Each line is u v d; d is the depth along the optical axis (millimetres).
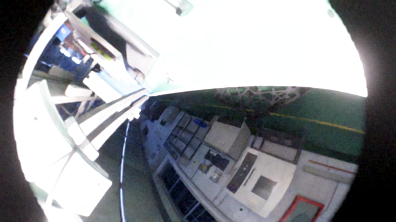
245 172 1208
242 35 68
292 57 51
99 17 101
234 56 96
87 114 69
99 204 1061
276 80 83
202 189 2008
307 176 718
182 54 144
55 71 327
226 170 1780
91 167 63
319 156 693
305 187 637
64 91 468
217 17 64
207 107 2699
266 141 1700
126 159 3355
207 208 1587
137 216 1485
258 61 82
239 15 52
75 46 356
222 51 100
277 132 1198
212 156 2200
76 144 52
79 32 107
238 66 105
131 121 10475
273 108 1012
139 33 139
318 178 517
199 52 122
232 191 1144
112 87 570
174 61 174
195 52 125
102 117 81
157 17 92
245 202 883
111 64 209
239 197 984
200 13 68
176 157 2694
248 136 2011
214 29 79
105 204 1191
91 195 55
